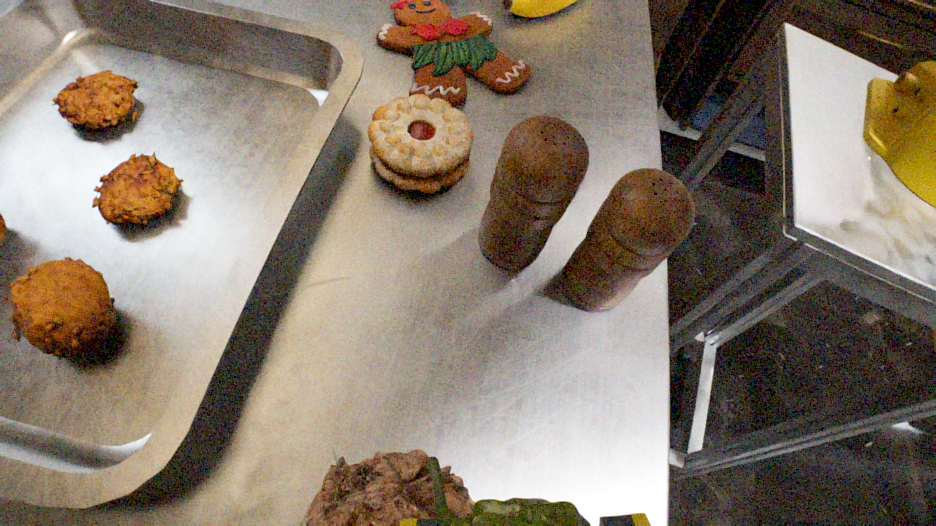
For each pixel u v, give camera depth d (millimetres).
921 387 598
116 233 278
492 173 355
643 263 255
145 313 258
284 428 245
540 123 247
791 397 1414
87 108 298
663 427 282
